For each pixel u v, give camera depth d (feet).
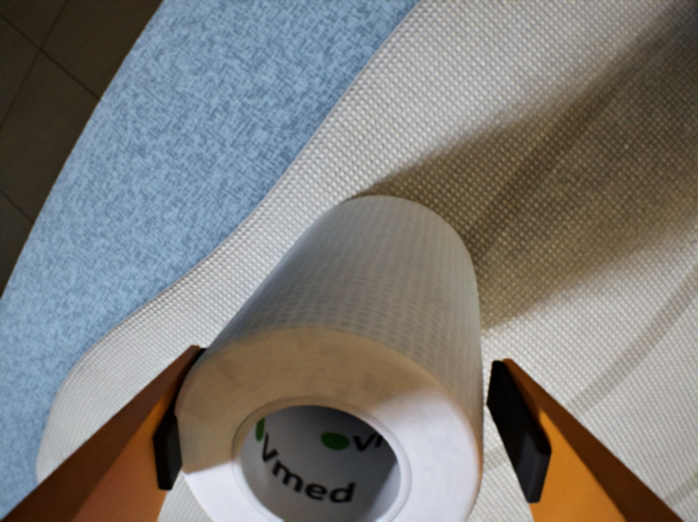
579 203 0.464
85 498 0.179
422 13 0.441
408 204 0.461
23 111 3.675
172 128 0.508
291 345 0.257
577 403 0.516
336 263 0.327
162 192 0.526
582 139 0.450
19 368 0.618
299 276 0.319
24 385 0.624
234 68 0.485
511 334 0.505
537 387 0.311
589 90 0.438
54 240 0.560
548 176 0.463
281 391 0.264
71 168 0.541
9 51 3.569
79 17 3.429
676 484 0.524
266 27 0.471
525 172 0.466
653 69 0.425
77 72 3.536
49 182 3.788
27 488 0.680
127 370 0.580
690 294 0.470
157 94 0.502
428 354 0.263
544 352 0.507
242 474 0.282
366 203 0.455
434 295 0.321
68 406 0.610
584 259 0.474
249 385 0.266
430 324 0.290
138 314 0.559
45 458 0.628
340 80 0.475
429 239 0.400
